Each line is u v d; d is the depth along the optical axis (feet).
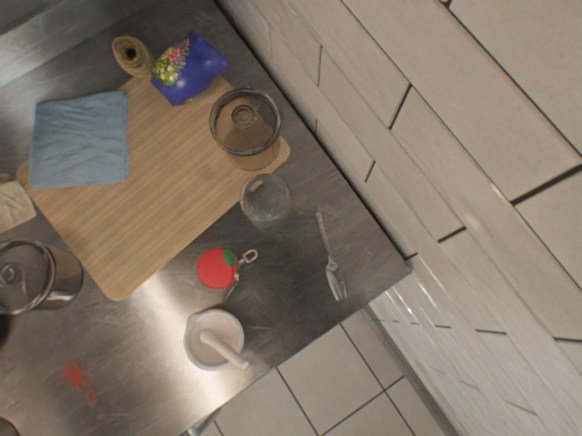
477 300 1.807
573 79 0.771
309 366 4.976
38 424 2.156
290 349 2.220
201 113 2.569
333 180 2.451
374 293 2.283
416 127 1.410
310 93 2.216
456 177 1.365
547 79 0.823
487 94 1.004
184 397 2.173
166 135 2.538
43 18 2.436
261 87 2.617
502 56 0.893
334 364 4.974
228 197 2.429
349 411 4.840
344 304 2.272
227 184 2.449
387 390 4.886
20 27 2.400
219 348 2.054
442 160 1.382
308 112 2.449
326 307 2.270
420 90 1.259
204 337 2.123
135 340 2.252
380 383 4.913
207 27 2.739
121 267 2.342
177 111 2.577
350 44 1.485
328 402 4.871
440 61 1.092
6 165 2.529
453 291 2.014
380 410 4.834
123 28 2.755
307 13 1.656
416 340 3.499
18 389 2.202
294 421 4.829
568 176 0.934
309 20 1.678
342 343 5.032
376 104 1.580
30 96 2.645
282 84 2.601
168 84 2.320
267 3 1.996
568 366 1.420
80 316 2.291
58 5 2.425
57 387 2.200
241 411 4.869
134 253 2.360
